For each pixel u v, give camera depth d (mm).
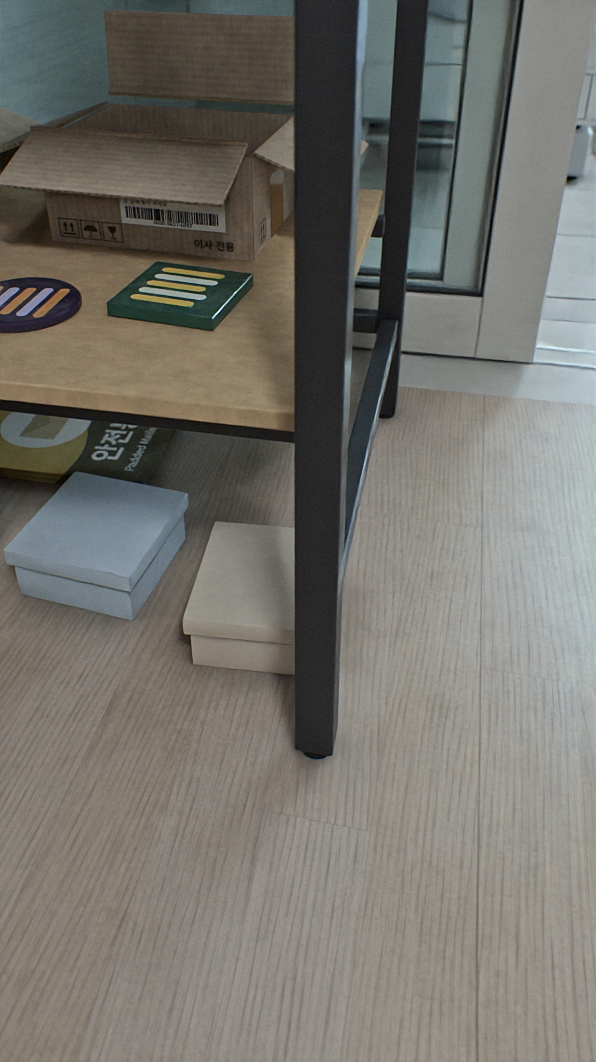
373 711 706
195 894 582
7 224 843
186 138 711
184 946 555
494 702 714
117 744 682
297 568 565
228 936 560
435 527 904
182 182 680
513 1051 509
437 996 531
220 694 721
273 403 552
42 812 634
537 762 666
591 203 1799
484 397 1131
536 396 1130
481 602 810
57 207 785
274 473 987
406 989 534
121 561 774
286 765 664
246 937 559
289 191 853
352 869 596
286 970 543
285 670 735
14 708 712
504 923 566
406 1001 528
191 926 565
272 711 706
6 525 913
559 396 1128
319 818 628
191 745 680
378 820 626
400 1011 524
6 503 945
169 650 762
